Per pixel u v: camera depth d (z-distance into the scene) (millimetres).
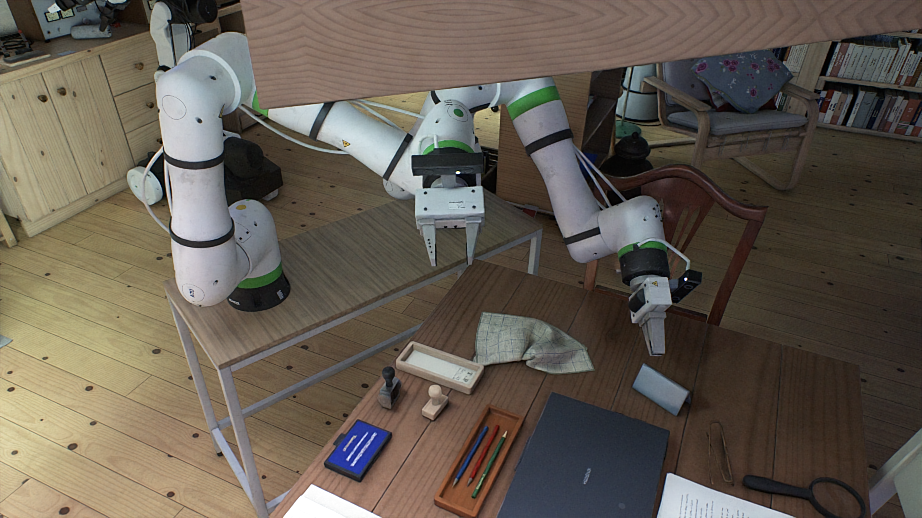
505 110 2927
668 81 3494
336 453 1141
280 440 2109
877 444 2140
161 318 2606
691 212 1701
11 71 2742
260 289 1549
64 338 2503
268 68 526
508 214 1969
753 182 3651
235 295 1561
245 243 1412
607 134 3493
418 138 1240
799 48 4116
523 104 1453
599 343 1411
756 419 1241
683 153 3957
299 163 3773
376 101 4605
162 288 2769
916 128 4078
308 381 2147
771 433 1214
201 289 1321
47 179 3011
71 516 1883
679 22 496
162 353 2439
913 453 1130
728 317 2662
